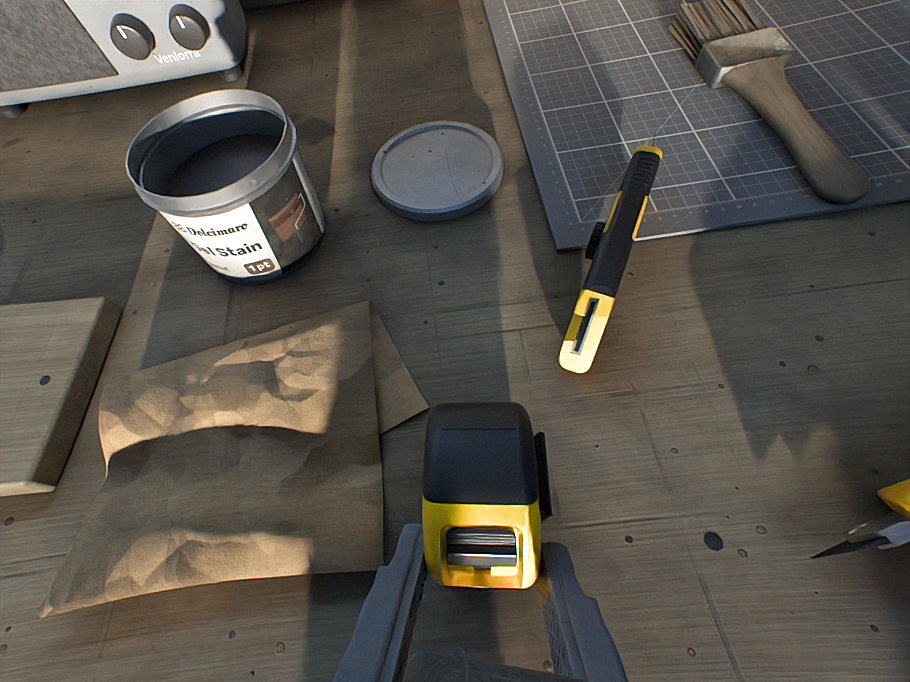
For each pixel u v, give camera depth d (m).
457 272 0.292
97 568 0.207
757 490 0.212
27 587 0.227
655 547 0.205
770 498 0.210
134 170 0.256
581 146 0.332
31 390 0.260
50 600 0.204
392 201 0.317
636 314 0.264
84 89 0.410
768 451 0.220
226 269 0.291
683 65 0.364
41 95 0.410
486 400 0.248
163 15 0.369
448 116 0.371
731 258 0.275
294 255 0.295
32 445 0.243
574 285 0.278
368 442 0.237
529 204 0.314
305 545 0.205
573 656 0.120
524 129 0.348
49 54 0.381
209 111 0.286
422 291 0.288
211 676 0.200
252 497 0.223
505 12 0.432
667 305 0.264
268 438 0.241
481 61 0.404
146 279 0.318
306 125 0.386
